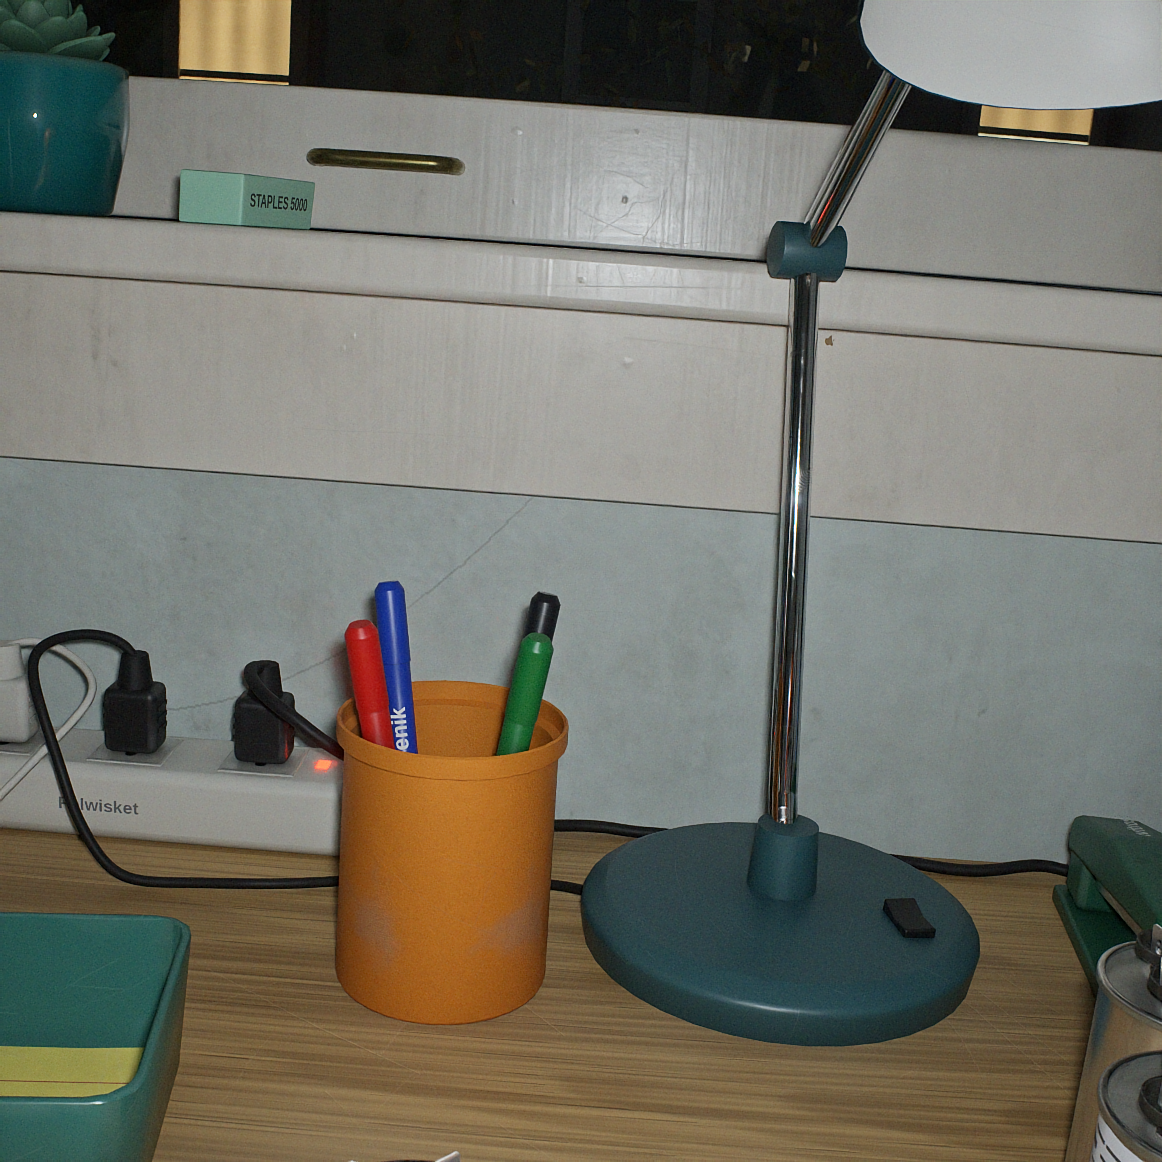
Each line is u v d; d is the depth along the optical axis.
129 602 0.648
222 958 0.508
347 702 0.494
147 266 0.561
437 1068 0.450
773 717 0.546
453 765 0.449
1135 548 0.629
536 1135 0.420
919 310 0.557
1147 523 0.612
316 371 0.606
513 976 0.482
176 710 0.660
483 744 0.528
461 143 0.690
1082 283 0.699
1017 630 0.640
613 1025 0.483
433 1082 0.443
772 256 0.538
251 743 0.598
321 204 0.699
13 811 0.592
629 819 0.667
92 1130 0.343
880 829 0.665
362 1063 0.450
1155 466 0.606
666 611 0.642
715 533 0.632
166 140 0.693
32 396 0.612
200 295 0.599
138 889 0.555
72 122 0.579
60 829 0.595
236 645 0.651
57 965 0.432
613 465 0.612
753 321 0.563
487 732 0.526
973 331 0.559
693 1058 0.467
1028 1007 0.514
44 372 0.609
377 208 0.699
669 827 0.667
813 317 0.534
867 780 0.659
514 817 0.466
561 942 0.539
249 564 0.642
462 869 0.461
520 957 0.483
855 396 0.602
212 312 0.601
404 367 0.604
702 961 0.492
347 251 0.558
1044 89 0.387
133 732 0.599
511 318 0.598
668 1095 0.445
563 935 0.544
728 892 0.540
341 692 0.656
